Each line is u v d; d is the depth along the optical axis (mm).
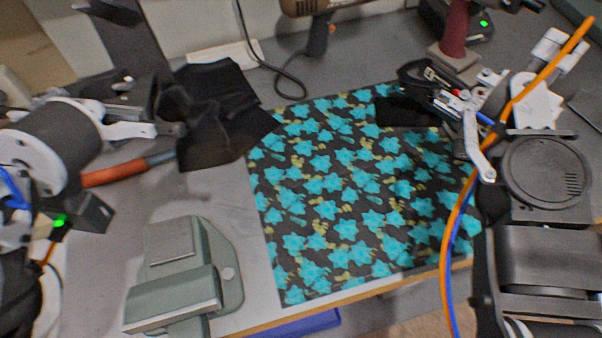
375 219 559
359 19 837
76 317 495
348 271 517
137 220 573
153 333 466
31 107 316
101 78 355
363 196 581
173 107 703
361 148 634
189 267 453
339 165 616
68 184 289
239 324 483
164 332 470
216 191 597
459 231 544
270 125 668
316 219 563
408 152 625
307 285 508
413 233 544
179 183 608
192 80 726
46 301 627
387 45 784
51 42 709
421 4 816
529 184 277
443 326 1264
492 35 765
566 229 269
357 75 736
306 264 524
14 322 259
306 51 733
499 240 277
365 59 762
